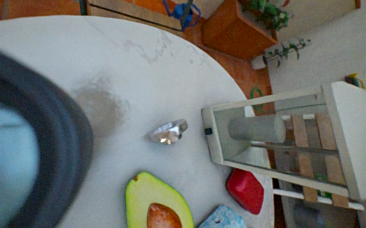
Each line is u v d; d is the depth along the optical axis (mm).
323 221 1452
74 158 51
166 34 241
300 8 1348
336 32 1513
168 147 208
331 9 1395
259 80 2047
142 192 156
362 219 1018
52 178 52
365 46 1349
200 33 1417
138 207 149
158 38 230
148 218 145
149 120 197
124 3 472
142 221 145
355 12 1402
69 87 150
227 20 1128
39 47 141
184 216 163
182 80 245
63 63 150
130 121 182
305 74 1735
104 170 156
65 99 56
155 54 221
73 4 790
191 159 229
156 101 209
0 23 129
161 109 211
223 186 262
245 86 1778
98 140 158
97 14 414
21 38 134
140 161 181
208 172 246
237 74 1712
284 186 1493
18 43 133
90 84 161
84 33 167
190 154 230
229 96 321
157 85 214
